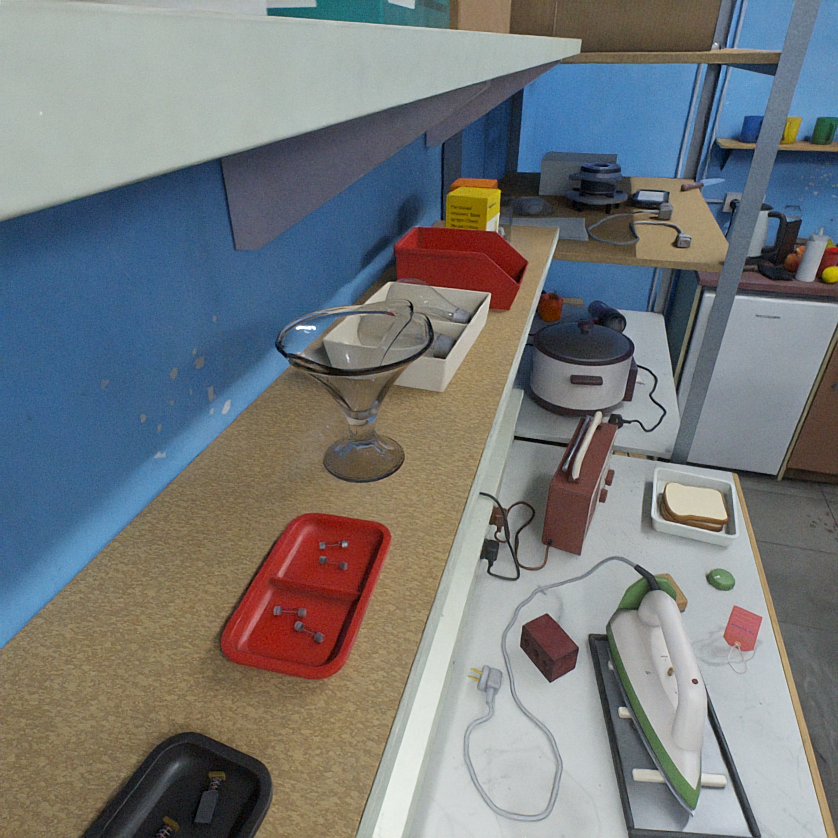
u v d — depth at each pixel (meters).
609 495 1.260
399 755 0.665
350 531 0.430
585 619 0.990
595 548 1.128
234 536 0.436
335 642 0.355
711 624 0.979
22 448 0.355
